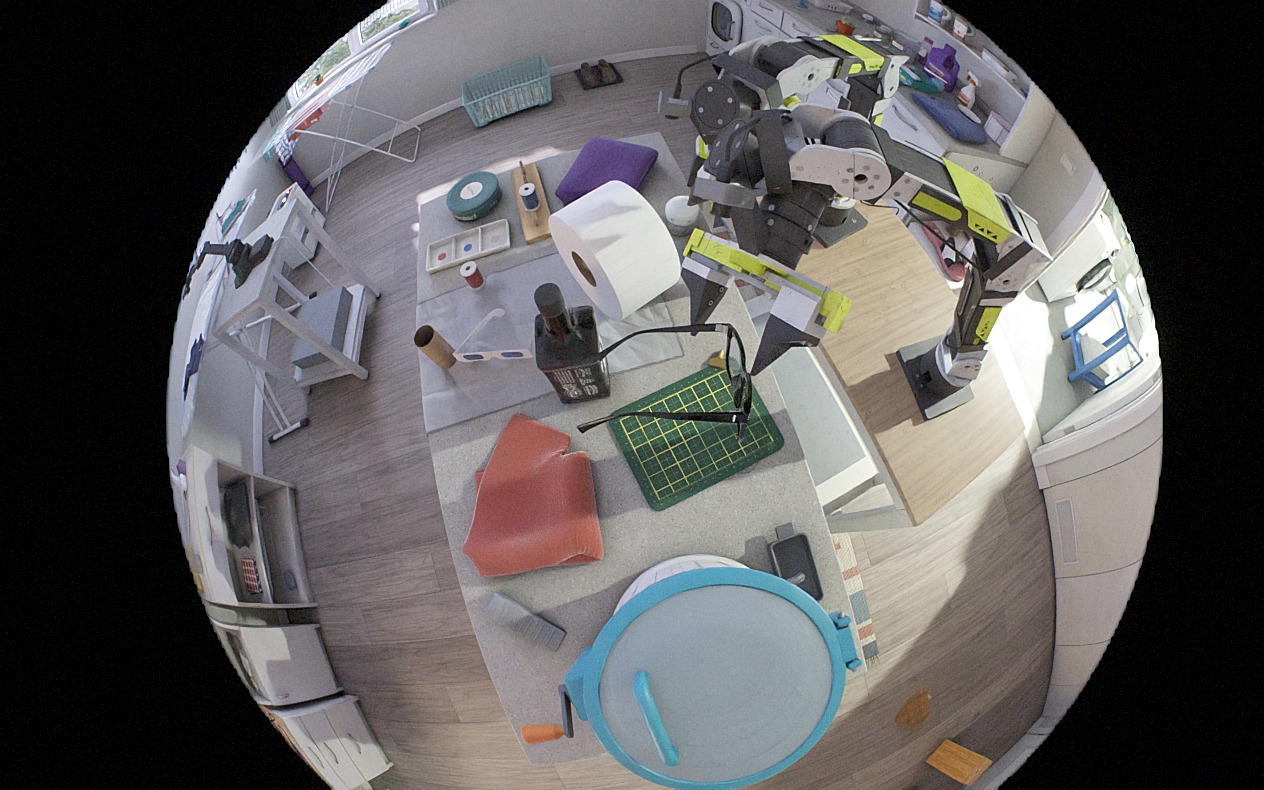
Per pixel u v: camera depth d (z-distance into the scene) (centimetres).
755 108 36.1
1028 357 176.9
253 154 107.5
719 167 30.9
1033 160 98.0
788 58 32.0
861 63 35.1
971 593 146.3
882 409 71.9
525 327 75.9
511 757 128.6
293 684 92.0
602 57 228.4
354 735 106.0
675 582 39.2
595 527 64.2
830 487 144.6
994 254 36.2
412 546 152.0
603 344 75.1
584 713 44.1
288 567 137.2
